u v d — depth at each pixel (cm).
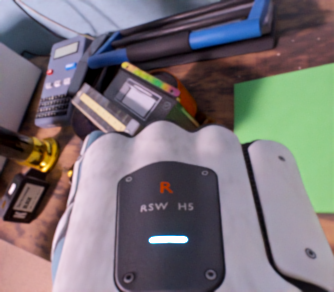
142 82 31.8
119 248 5.7
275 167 7.8
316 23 33.6
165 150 8.7
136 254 5.5
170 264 5.2
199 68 40.7
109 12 52.1
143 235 5.9
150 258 5.4
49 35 64.1
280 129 30.0
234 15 33.9
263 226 6.2
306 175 27.0
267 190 7.0
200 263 5.2
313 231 6.1
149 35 41.1
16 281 149.2
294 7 36.0
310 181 26.6
